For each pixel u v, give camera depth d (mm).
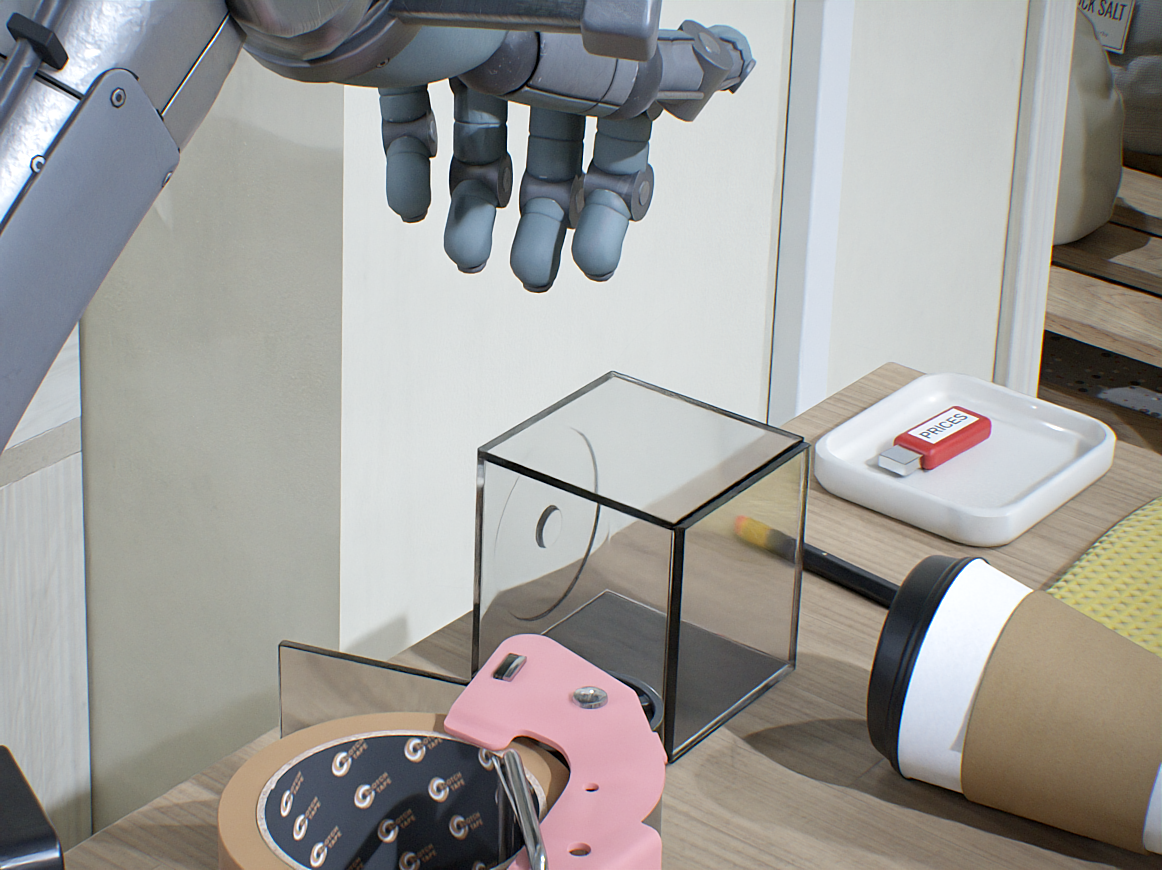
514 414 1548
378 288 1431
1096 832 886
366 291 1424
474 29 793
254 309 1453
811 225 1695
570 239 1547
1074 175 3444
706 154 1629
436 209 1451
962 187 1873
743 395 1727
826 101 1672
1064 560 1063
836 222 1716
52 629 1581
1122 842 884
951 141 1847
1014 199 1926
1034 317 1974
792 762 938
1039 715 879
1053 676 881
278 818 818
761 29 1641
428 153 931
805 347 1724
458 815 841
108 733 1621
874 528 1081
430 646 997
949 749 895
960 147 1858
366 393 1444
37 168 660
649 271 1614
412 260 1446
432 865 850
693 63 886
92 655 1611
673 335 1650
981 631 892
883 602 1028
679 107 895
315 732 837
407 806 844
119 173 680
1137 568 1042
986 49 1852
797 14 1660
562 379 1575
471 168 941
